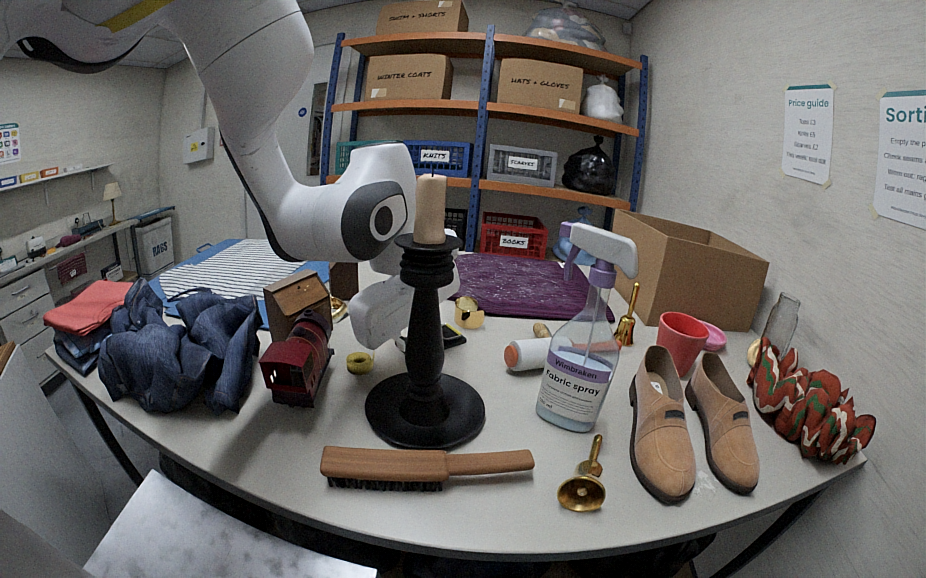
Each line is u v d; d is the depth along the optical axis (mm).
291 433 384
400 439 403
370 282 865
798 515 375
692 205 1252
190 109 1925
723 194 1006
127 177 1723
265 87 196
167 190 2253
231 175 2227
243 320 452
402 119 2079
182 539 217
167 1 75
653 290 746
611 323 773
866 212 345
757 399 474
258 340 514
